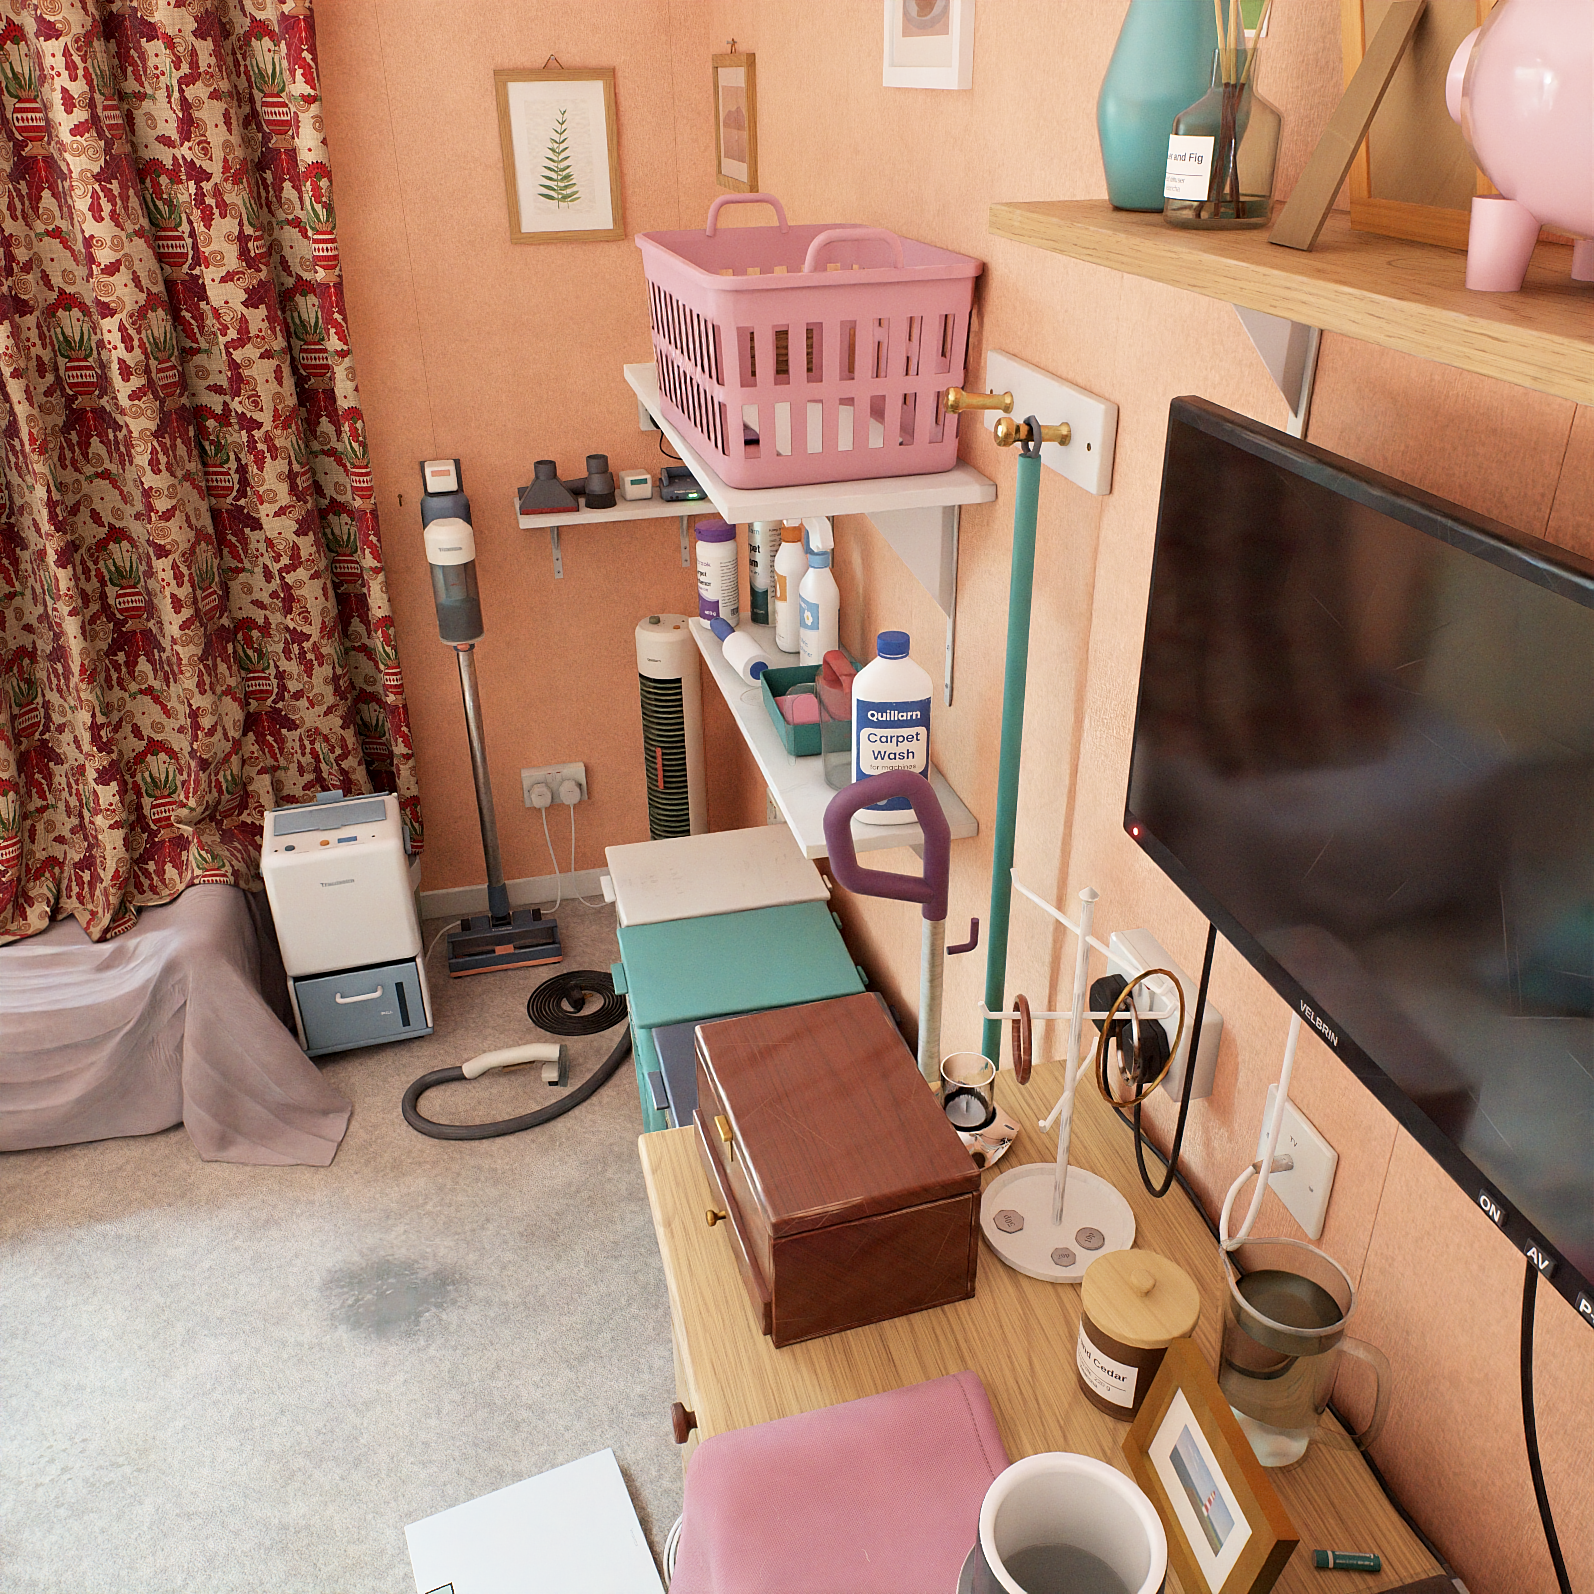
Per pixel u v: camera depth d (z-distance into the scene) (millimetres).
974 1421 993
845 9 1808
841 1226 1041
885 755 1647
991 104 1392
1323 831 792
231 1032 2553
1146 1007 1218
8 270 2388
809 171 2072
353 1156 2603
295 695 2877
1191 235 764
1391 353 853
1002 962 1536
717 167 2629
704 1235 1187
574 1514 1929
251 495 2702
